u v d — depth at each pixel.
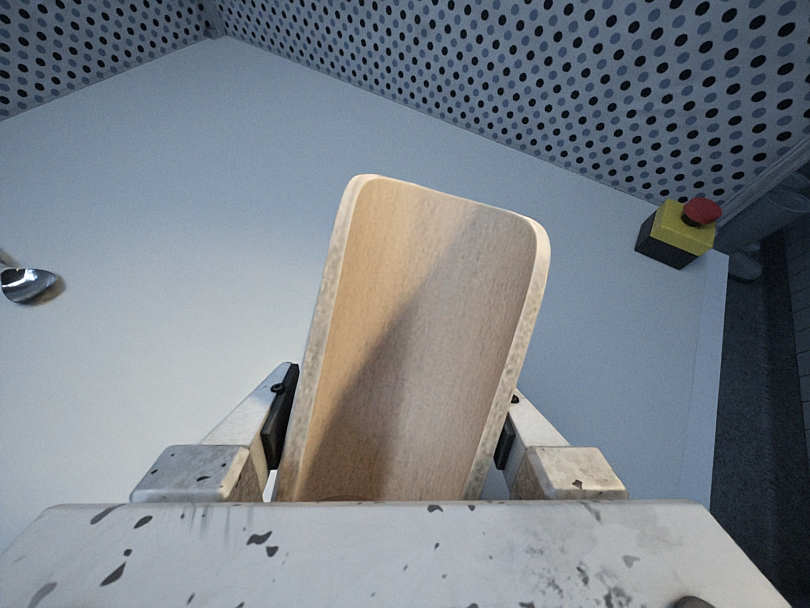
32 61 0.527
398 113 0.611
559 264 0.439
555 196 0.512
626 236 0.475
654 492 0.301
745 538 0.940
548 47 0.442
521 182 0.525
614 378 0.357
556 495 0.057
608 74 0.429
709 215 0.391
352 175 0.510
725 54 0.362
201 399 0.320
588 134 0.494
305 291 0.393
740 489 1.007
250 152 0.525
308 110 0.598
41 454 0.288
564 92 0.470
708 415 0.345
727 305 1.378
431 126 0.595
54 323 0.353
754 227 1.243
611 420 0.333
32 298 0.359
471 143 0.574
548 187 0.523
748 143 0.405
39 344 0.340
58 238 0.413
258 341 0.356
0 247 0.400
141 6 0.607
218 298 0.381
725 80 0.376
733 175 0.437
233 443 0.065
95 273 0.389
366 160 0.532
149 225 0.433
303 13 0.599
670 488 0.303
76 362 0.332
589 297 0.413
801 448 0.988
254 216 0.452
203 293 0.383
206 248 0.418
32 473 0.280
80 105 0.565
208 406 0.317
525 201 0.502
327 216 0.460
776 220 1.189
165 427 0.305
